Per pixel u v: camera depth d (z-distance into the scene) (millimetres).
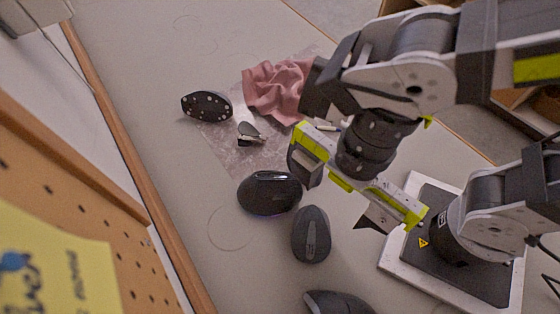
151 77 695
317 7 2346
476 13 201
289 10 814
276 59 709
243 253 467
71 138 307
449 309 414
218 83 674
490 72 187
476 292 398
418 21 221
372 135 284
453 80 196
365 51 266
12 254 87
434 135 570
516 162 311
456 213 388
